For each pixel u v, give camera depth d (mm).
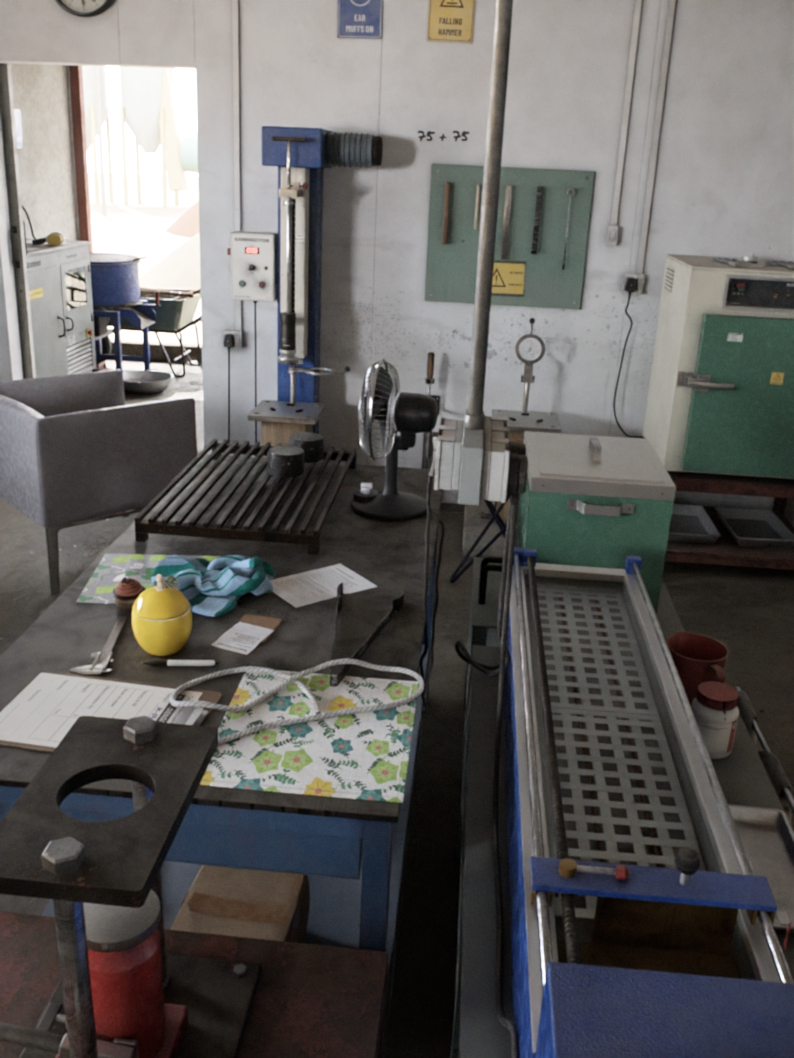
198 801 1404
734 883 1199
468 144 4415
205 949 1369
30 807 1013
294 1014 1271
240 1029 1226
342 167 4496
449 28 4251
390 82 4352
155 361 8312
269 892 1842
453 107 4366
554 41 4237
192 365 8191
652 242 4493
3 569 4092
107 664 1748
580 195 4432
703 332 3915
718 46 4188
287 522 2483
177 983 1290
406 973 2139
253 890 1847
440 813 2678
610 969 949
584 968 949
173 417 3987
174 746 1130
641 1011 902
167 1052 1154
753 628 3868
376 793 1430
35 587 3939
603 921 1197
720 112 4278
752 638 3783
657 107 4279
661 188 4409
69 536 4474
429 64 4313
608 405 4775
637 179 4404
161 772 1081
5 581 3980
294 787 1435
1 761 1464
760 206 4398
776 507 4869
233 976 1306
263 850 1512
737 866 1289
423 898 2363
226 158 4526
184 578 2022
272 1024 1254
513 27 4232
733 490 4167
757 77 4216
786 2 4106
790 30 4142
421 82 4341
